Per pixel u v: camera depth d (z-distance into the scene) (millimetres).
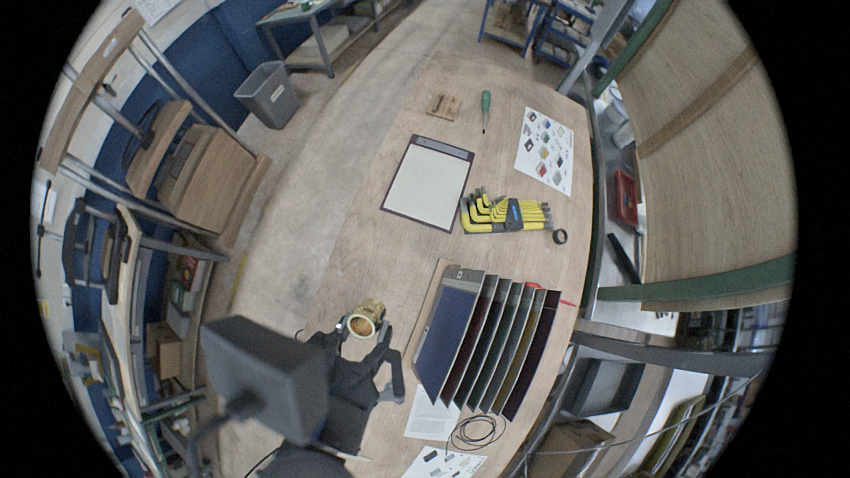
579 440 282
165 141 617
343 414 132
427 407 421
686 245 238
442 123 619
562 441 321
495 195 561
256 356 66
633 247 524
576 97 1246
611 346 348
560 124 639
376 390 174
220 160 1081
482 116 631
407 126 615
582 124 648
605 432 281
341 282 501
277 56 1565
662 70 275
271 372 61
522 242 529
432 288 489
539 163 591
